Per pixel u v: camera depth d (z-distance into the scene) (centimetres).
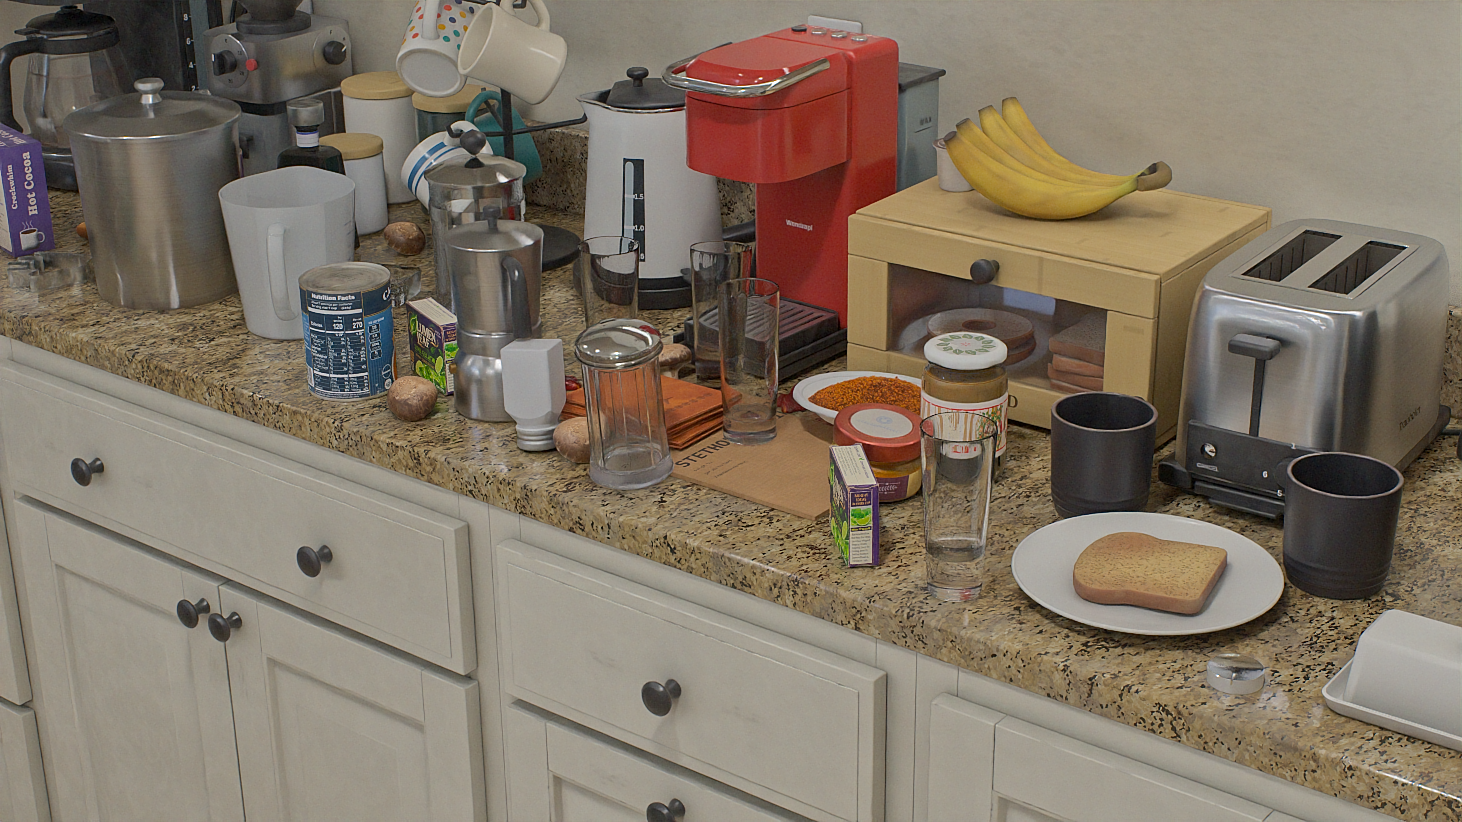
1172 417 195.2
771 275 221.3
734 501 185.8
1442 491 185.6
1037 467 191.5
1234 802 151.9
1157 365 190.0
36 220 251.0
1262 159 206.6
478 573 197.8
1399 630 150.7
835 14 232.5
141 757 242.0
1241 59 204.8
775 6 237.2
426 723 206.5
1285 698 153.7
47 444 233.3
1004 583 170.8
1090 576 167.2
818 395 197.5
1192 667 158.0
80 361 227.6
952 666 165.6
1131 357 189.6
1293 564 168.4
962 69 224.6
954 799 167.0
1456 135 194.1
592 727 191.3
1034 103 220.5
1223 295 177.3
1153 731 155.2
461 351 203.4
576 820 197.7
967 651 163.8
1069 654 160.0
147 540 227.1
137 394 223.4
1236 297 176.6
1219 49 205.9
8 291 239.8
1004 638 162.5
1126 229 197.9
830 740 173.2
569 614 188.4
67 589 242.0
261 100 263.7
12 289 240.4
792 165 203.2
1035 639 162.2
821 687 172.0
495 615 198.2
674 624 180.5
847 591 170.0
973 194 208.8
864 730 170.7
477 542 196.5
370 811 217.2
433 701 204.7
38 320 230.9
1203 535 175.2
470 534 196.7
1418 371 183.8
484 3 238.6
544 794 198.6
